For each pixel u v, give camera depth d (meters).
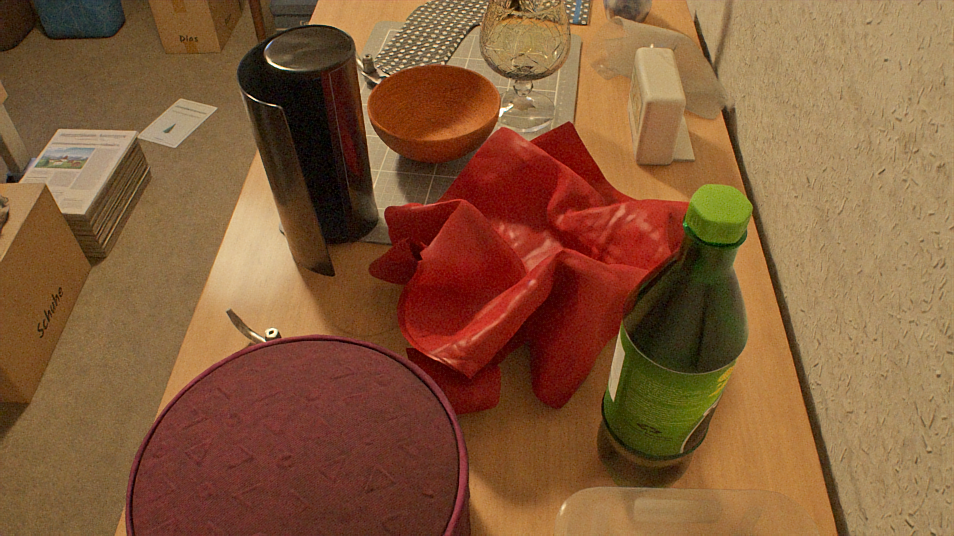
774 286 0.637
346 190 0.575
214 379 0.433
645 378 0.372
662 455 0.416
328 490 0.376
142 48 2.467
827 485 0.513
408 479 0.385
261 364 0.437
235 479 0.380
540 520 0.461
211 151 2.080
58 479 1.404
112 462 1.431
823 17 0.538
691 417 0.387
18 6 2.480
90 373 1.573
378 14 0.878
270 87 0.544
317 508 0.369
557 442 0.498
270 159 0.510
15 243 1.465
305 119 0.588
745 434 0.500
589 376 0.533
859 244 0.479
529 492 0.474
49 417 1.498
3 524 1.338
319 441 0.394
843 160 0.505
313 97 0.577
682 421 0.389
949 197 0.374
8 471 1.413
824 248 0.535
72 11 2.429
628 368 0.381
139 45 2.481
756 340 0.553
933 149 0.390
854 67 0.487
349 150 0.552
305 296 0.583
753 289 0.587
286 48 0.511
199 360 0.542
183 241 1.841
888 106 0.441
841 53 0.507
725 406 0.515
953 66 0.370
